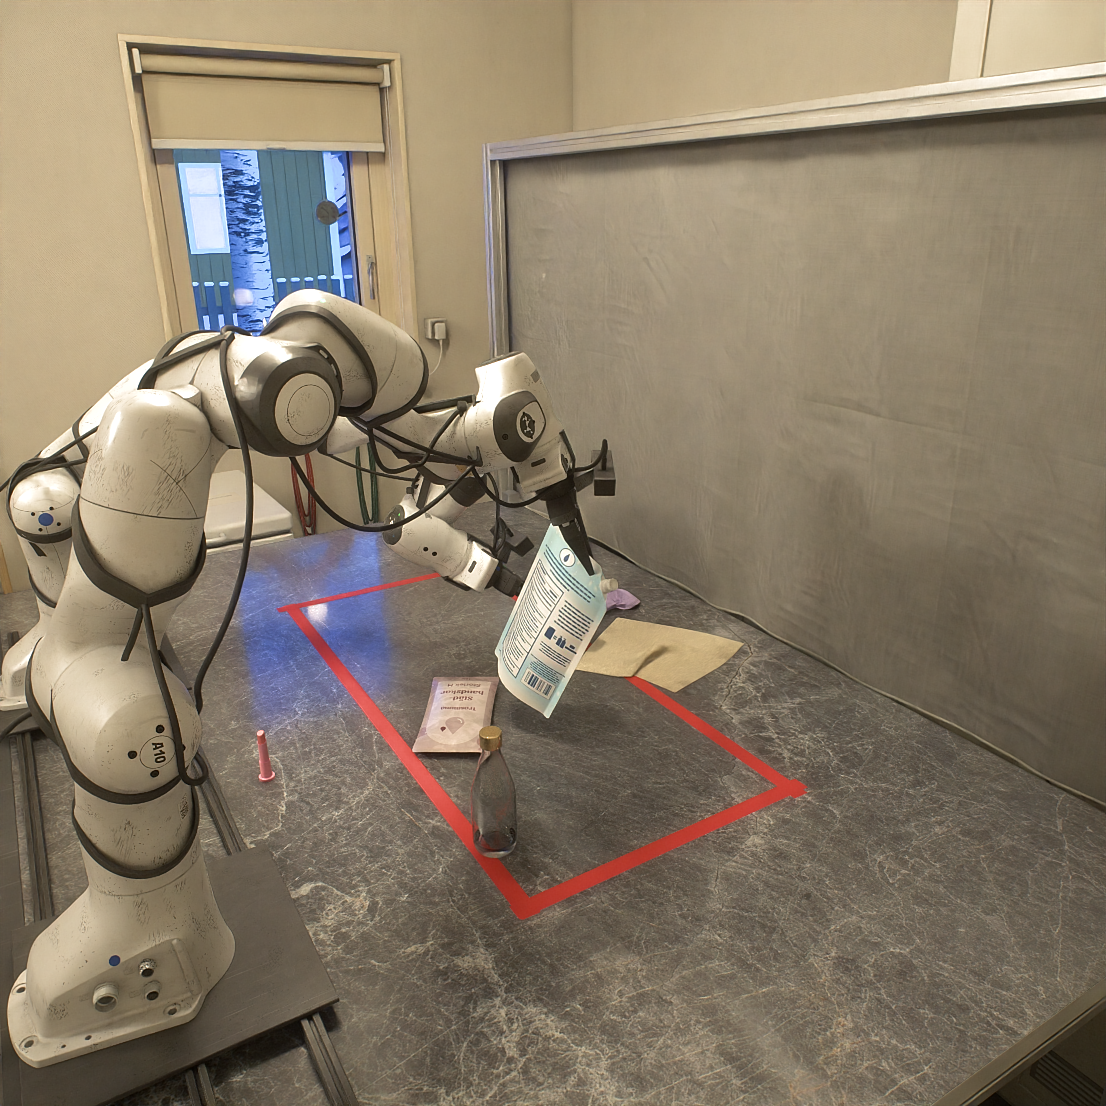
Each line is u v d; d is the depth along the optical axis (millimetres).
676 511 2002
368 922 1098
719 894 1132
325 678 1666
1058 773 1326
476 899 1131
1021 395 1272
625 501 2168
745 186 1632
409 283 3058
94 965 906
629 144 1812
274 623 1890
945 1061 908
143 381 899
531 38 3043
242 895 1107
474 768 1393
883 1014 962
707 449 1863
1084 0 1224
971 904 1109
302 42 2680
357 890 1149
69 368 2606
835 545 1619
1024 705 1359
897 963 1025
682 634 1808
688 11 2640
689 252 1799
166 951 929
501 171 2324
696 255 1784
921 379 1396
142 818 879
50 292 2527
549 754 1425
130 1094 866
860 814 1274
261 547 2314
